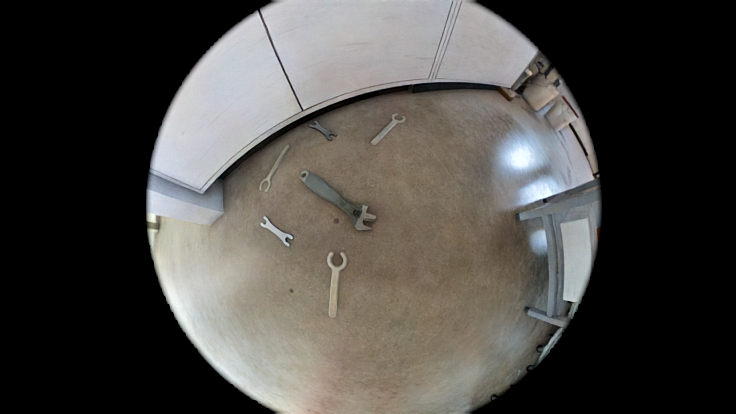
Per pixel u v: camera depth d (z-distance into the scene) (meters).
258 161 0.375
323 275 0.300
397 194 0.352
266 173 0.364
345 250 0.316
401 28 0.153
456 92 0.498
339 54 0.185
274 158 0.377
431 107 0.446
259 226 0.323
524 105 0.600
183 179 0.155
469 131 0.424
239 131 0.211
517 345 0.205
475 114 0.459
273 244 0.312
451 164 0.380
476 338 0.244
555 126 0.551
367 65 0.237
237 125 0.195
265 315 0.257
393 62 0.248
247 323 0.239
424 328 0.266
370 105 0.436
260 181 0.357
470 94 0.508
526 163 0.409
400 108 0.435
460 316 0.271
